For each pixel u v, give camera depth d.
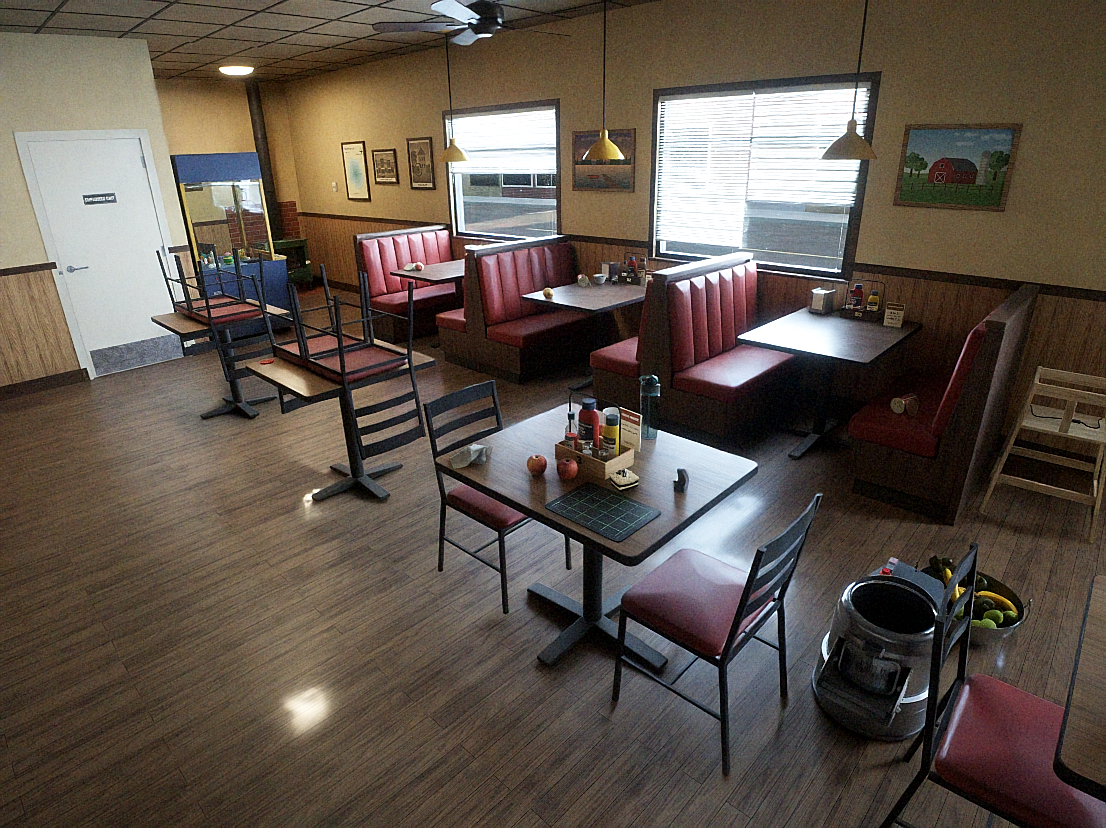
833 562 2.864
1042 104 3.208
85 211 5.202
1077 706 1.181
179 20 4.590
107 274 5.445
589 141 5.325
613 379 4.415
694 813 1.771
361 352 3.346
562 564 2.902
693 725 2.057
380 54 6.595
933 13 3.419
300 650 2.407
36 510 3.409
